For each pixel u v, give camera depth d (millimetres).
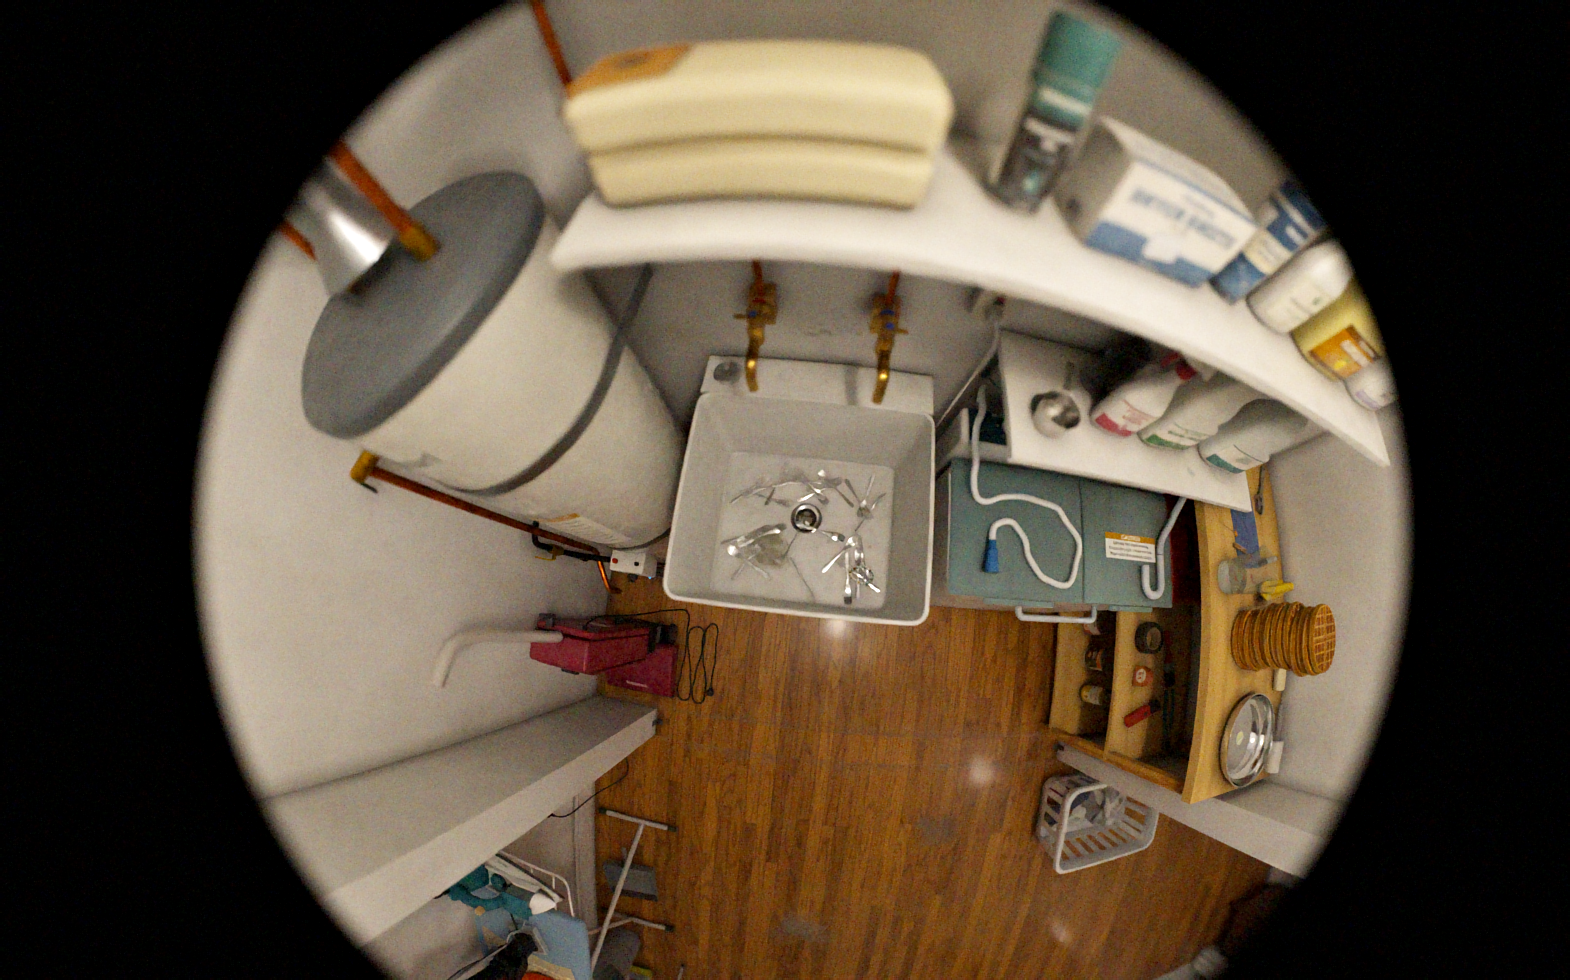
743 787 1480
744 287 685
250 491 266
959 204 297
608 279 657
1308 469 655
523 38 188
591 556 1268
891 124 205
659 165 250
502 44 185
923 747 1511
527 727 1000
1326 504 591
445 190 327
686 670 1583
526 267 341
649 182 265
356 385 257
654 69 174
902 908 1340
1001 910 1312
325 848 231
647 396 762
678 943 1291
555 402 491
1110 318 285
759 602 959
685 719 1540
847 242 281
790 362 906
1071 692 1450
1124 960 1146
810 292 686
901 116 197
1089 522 906
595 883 1349
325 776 356
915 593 863
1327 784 411
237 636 237
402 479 515
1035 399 659
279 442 309
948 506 922
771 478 1172
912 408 880
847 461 1176
